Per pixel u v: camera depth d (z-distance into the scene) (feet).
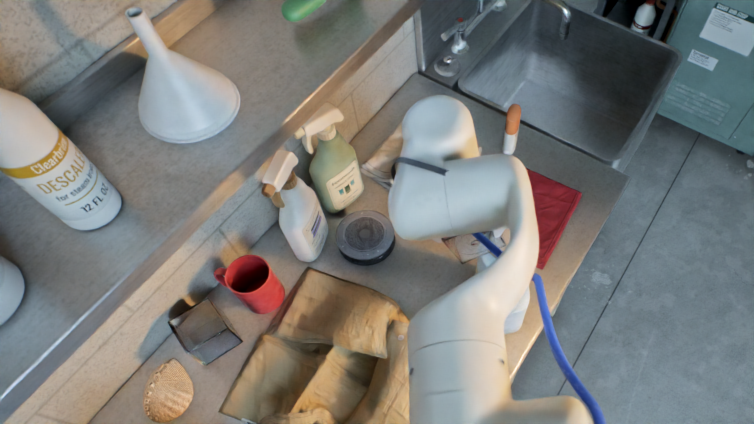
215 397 3.155
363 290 3.388
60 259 1.846
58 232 1.891
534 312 3.485
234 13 2.413
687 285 6.970
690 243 7.254
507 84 5.349
